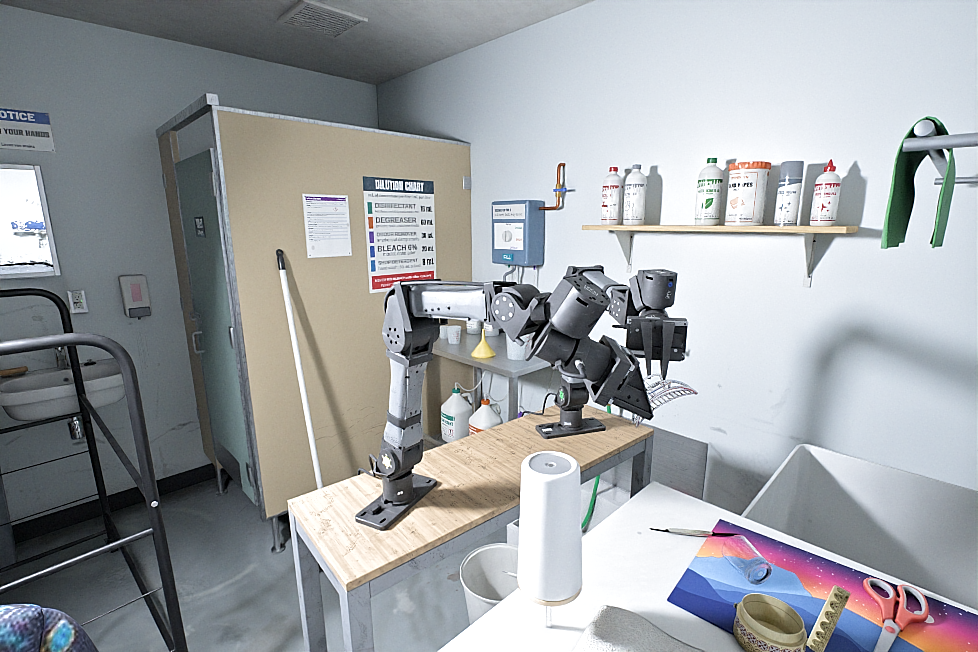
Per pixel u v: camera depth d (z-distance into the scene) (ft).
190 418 8.869
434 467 3.652
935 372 4.578
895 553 4.032
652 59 6.075
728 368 6.003
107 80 7.308
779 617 2.079
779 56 5.090
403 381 2.825
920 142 2.127
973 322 4.331
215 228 6.272
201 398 8.504
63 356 6.961
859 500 4.185
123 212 7.704
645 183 6.038
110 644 5.580
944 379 4.538
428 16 7.008
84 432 7.141
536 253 7.687
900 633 2.060
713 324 6.052
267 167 6.290
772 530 2.795
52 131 6.950
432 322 2.824
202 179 6.361
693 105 5.806
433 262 8.485
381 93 10.420
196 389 8.692
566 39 6.923
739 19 5.303
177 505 8.400
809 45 4.886
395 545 2.764
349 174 7.121
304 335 7.004
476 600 5.307
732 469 6.163
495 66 7.969
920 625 2.099
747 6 5.227
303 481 7.341
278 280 6.617
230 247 6.115
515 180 8.048
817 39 4.830
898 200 2.490
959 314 4.391
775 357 5.591
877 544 4.118
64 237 7.235
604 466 3.885
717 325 6.018
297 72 9.286
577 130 7.033
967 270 4.307
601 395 2.115
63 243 7.237
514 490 3.334
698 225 5.566
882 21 4.451
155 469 8.581
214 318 7.010
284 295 6.548
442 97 9.027
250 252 6.302
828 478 4.341
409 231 8.026
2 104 6.549
